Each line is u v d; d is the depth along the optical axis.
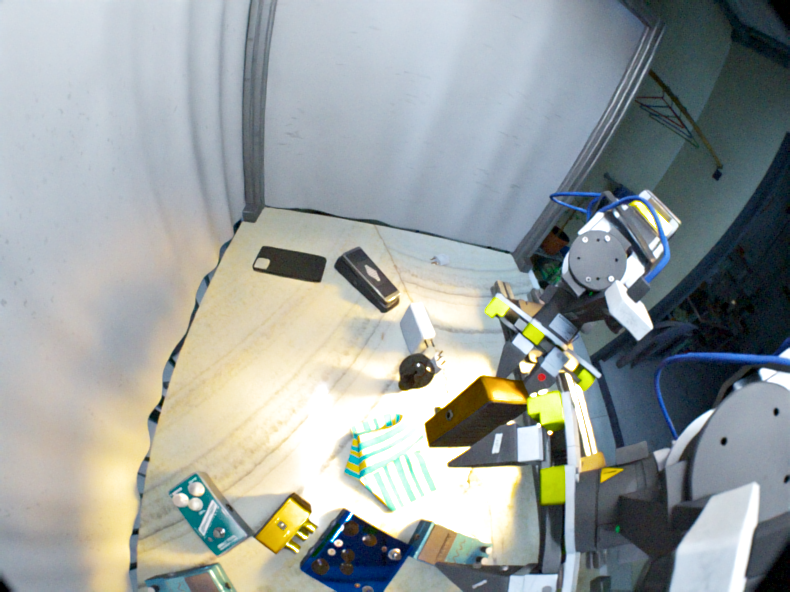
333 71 0.487
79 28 0.067
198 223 0.457
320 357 0.499
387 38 0.427
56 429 0.128
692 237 1.069
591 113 0.504
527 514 0.367
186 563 0.206
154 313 0.351
